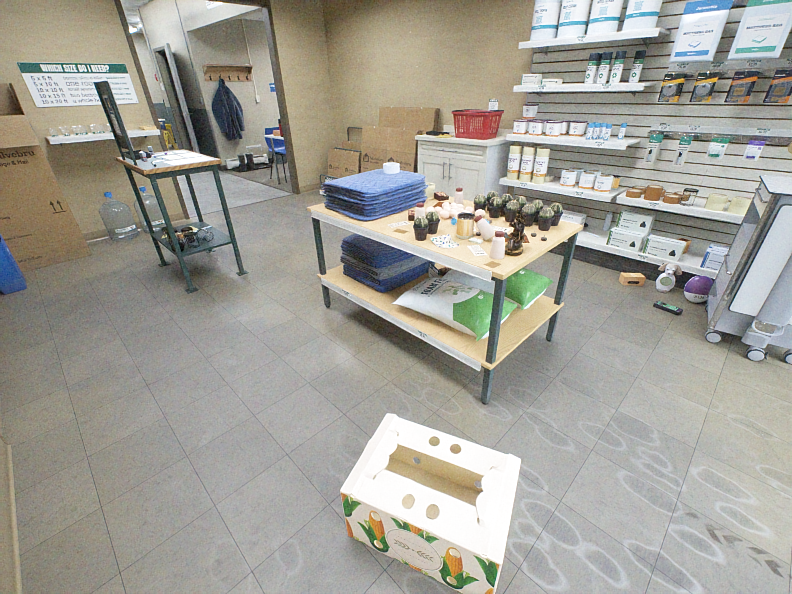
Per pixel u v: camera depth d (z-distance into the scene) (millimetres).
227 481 1448
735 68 2341
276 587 1136
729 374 1905
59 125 3388
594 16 2567
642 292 2660
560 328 2295
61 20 3179
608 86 2626
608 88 2630
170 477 1469
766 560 1170
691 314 2398
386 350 2143
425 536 1043
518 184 3324
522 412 1717
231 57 6501
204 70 6236
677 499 1346
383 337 2255
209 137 6867
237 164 7129
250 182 6115
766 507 1313
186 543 1253
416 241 1695
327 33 4813
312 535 1266
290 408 1771
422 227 1667
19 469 1516
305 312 2527
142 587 1144
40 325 2460
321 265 2403
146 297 2763
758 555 1182
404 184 2055
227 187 5837
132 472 1492
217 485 1434
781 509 1306
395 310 2037
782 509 1306
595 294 2650
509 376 1930
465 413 1720
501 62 3383
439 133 3700
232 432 1655
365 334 2287
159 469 1501
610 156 3025
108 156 3709
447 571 1085
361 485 1142
